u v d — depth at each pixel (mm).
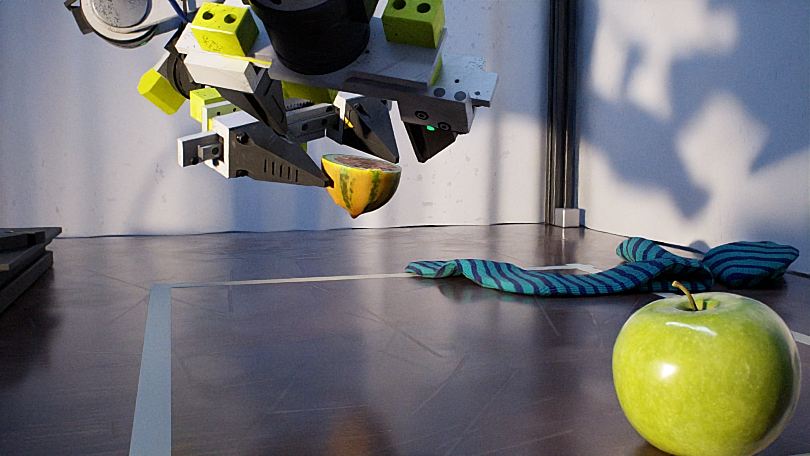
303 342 498
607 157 1083
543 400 388
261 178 545
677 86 946
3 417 364
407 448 328
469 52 1148
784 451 325
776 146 779
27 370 437
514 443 333
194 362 453
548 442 334
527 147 1196
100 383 414
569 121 1162
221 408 376
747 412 289
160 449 326
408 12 417
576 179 1202
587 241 991
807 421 360
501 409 375
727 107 838
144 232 1055
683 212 947
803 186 755
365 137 597
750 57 802
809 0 740
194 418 363
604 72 1084
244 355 468
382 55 431
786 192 773
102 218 1046
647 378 303
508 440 337
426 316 572
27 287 668
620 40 1045
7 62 983
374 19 444
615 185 1065
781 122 773
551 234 1064
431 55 426
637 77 1014
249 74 473
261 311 587
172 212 1050
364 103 608
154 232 1055
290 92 448
